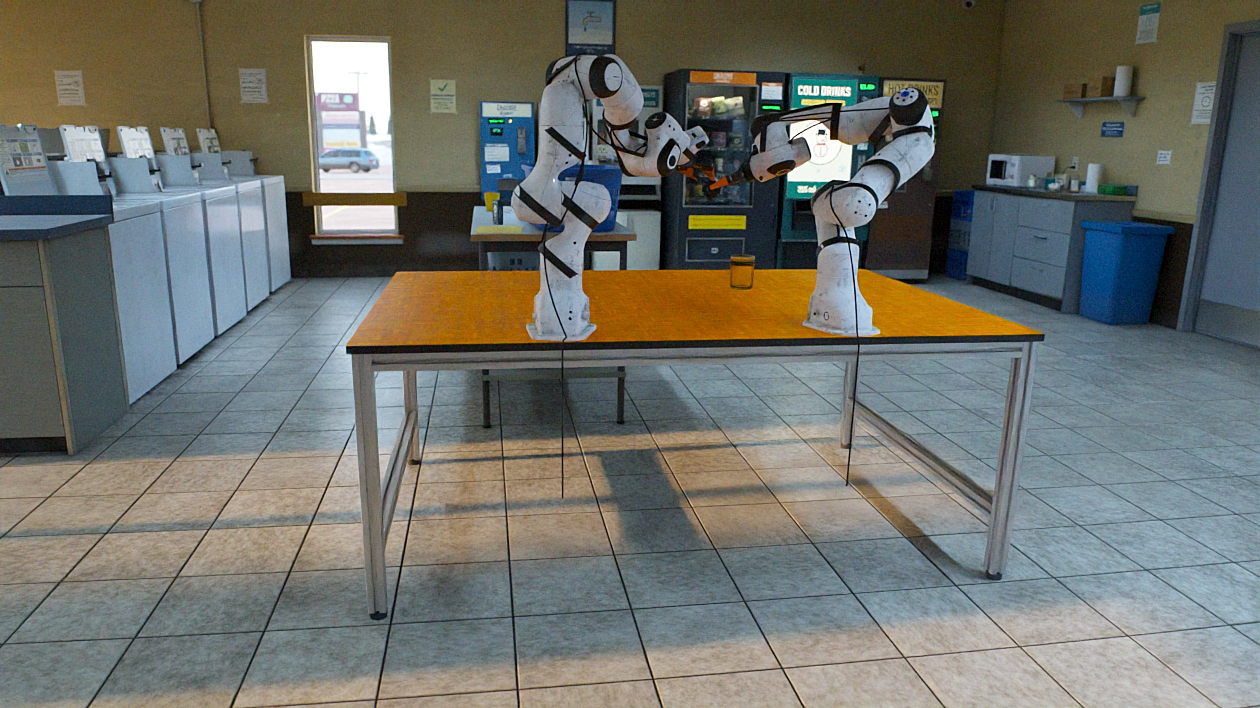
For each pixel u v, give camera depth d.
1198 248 5.957
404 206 7.740
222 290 5.452
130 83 7.146
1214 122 5.759
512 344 2.149
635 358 2.224
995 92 8.319
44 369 3.299
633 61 7.735
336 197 7.591
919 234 7.812
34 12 6.900
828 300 2.348
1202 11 5.832
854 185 2.268
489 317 2.448
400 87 7.488
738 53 7.858
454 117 7.619
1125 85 6.441
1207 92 5.821
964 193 8.111
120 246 3.889
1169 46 6.142
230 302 5.616
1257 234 5.550
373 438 2.167
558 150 2.157
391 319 2.401
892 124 2.398
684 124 7.152
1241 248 5.679
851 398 3.597
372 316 2.437
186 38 7.129
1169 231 6.132
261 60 7.262
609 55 2.266
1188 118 5.996
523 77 7.625
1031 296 7.137
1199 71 5.882
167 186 5.604
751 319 2.482
